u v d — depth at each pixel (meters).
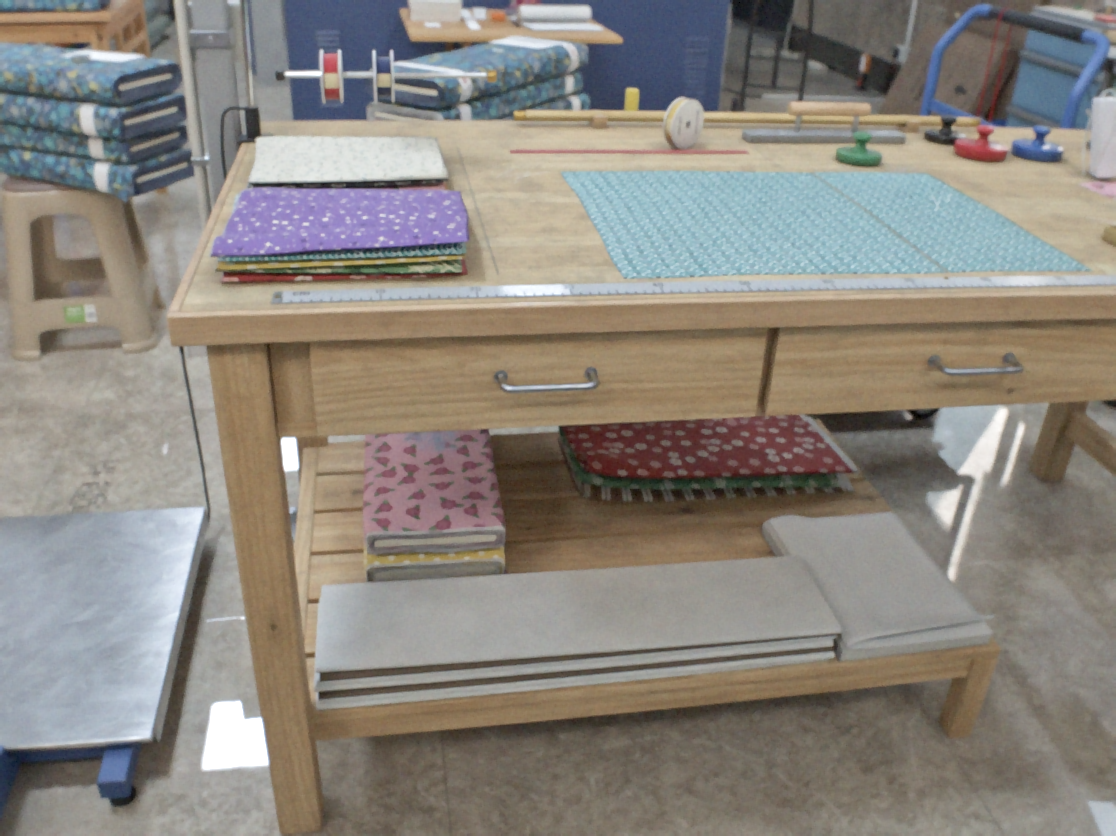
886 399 1.185
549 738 1.561
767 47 8.102
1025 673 1.731
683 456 1.869
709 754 1.546
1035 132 1.700
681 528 1.753
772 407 1.163
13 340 2.727
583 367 1.095
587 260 1.151
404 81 2.362
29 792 1.416
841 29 7.082
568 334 1.072
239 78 6.083
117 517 1.881
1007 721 1.628
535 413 1.113
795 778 1.509
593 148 1.615
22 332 2.600
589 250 1.181
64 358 2.642
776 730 1.595
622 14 4.392
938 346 1.161
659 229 1.261
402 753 1.521
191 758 1.490
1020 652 1.779
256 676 1.231
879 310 1.100
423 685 1.348
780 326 1.089
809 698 1.661
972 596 1.917
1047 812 1.464
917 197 1.452
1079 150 1.795
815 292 1.095
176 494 2.106
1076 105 2.069
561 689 1.394
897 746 1.573
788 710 1.635
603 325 1.052
